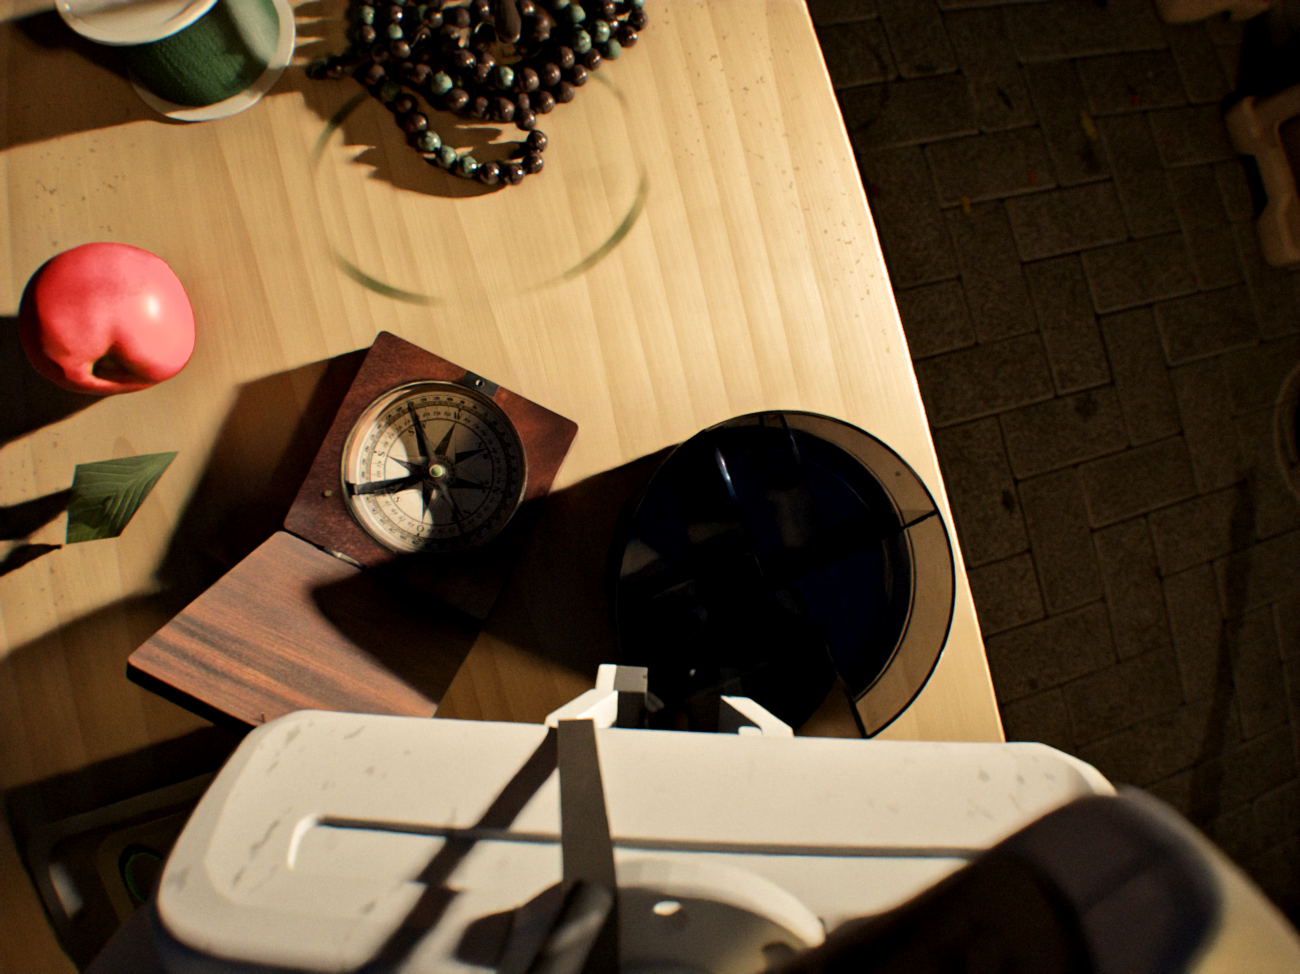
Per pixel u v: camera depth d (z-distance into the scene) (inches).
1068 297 45.14
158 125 12.07
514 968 4.67
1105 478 45.16
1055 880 2.33
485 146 12.66
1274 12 45.69
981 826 5.78
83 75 11.92
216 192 12.17
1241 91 47.09
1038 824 2.53
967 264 44.45
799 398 13.16
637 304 12.89
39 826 11.64
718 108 13.10
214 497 12.10
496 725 6.95
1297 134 42.98
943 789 6.22
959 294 44.31
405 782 6.06
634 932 4.55
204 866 4.95
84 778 11.76
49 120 11.84
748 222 13.12
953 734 13.36
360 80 12.45
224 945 4.39
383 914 4.72
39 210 11.82
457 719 12.45
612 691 8.23
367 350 12.40
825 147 13.30
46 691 11.72
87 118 11.92
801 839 5.63
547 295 12.73
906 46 44.35
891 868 5.46
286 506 12.22
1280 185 43.89
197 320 12.11
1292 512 46.78
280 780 5.96
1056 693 44.58
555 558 12.67
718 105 13.10
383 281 12.45
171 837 11.83
